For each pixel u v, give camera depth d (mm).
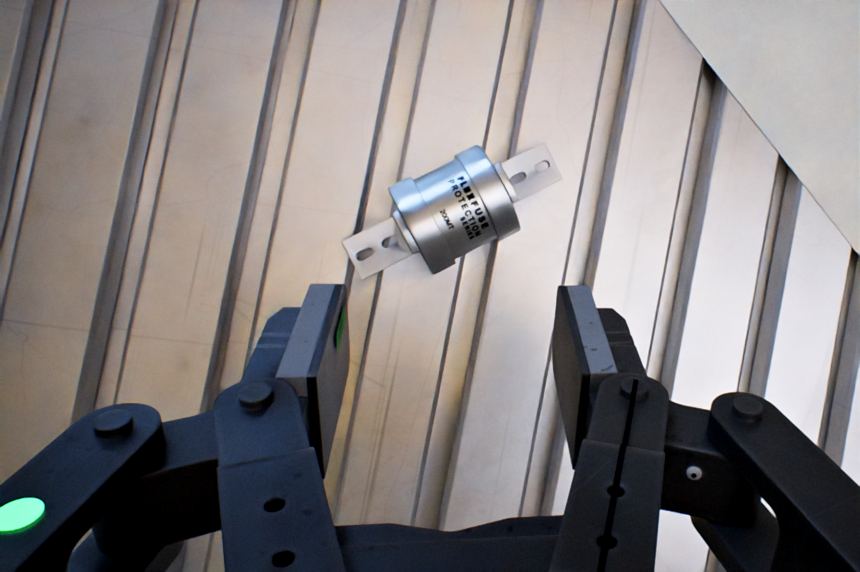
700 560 259
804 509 108
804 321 267
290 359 131
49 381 217
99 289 220
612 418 122
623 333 157
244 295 239
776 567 114
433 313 240
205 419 121
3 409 215
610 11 251
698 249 258
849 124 269
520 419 246
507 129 256
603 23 251
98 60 219
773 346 265
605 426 120
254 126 228
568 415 150
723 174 260
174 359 224
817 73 267
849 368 274
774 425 125
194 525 116
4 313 214
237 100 227
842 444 271
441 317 240
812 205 267
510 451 245
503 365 245
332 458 245
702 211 259
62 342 218
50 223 217
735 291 261
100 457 104
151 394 223
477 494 243
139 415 113
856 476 272
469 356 254
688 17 257
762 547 126
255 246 240
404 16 247
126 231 228
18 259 215
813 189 267
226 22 226
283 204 230
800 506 108
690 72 257
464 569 94
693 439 127
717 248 260
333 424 146
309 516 91
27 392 216
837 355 283
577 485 100
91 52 219
